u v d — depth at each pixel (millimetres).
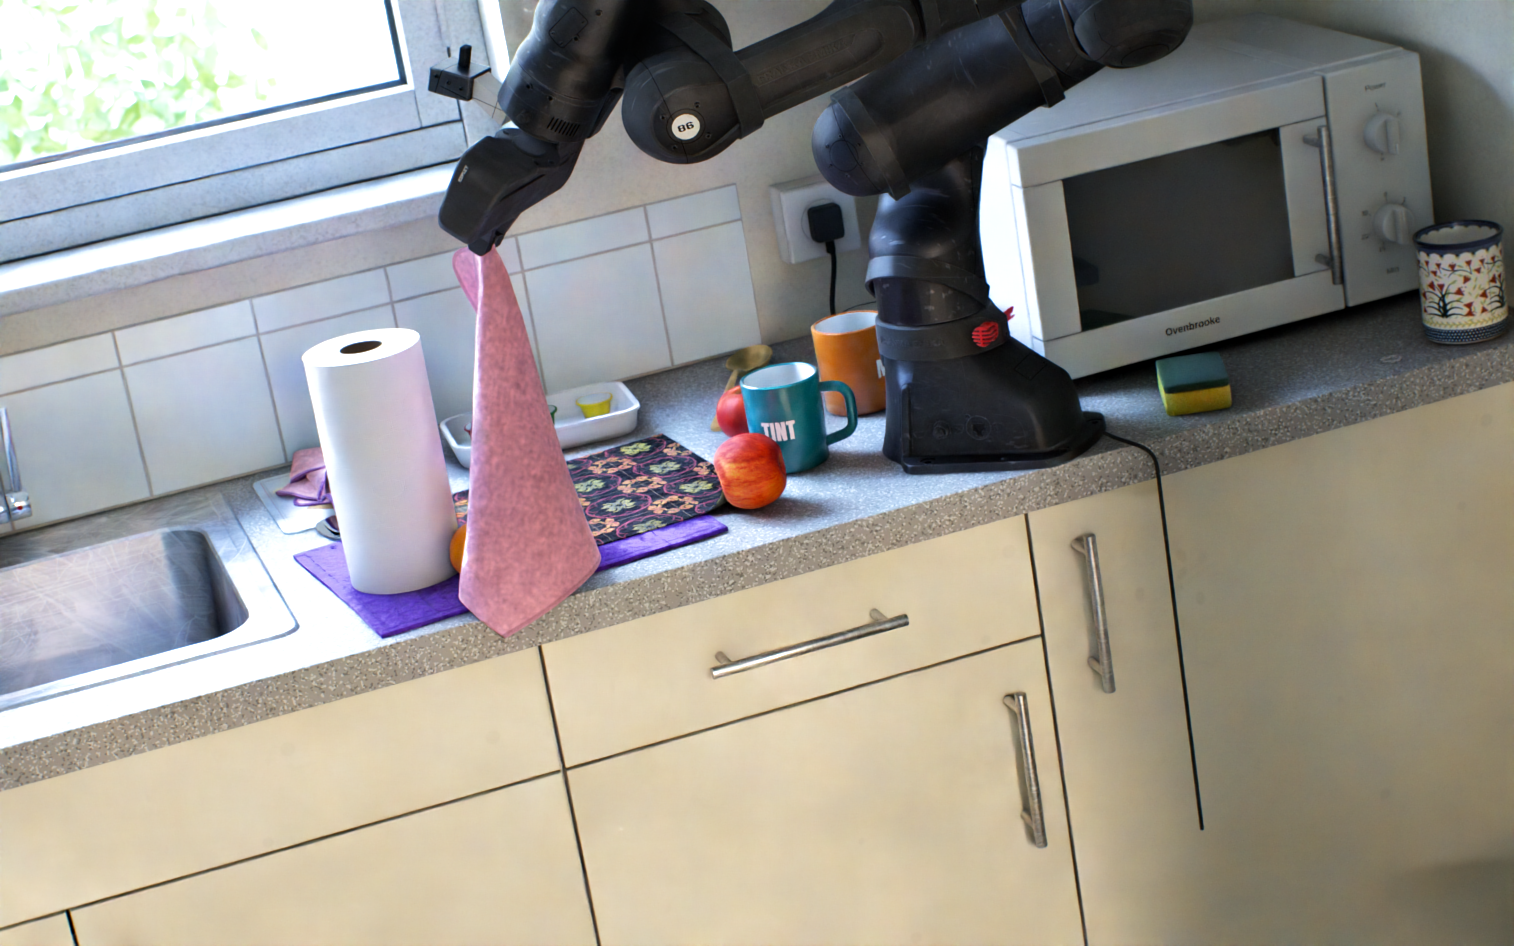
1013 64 2750
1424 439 3051
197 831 2747
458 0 3314
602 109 2639
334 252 3242
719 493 2958
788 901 2960
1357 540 3057
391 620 2761
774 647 2882
